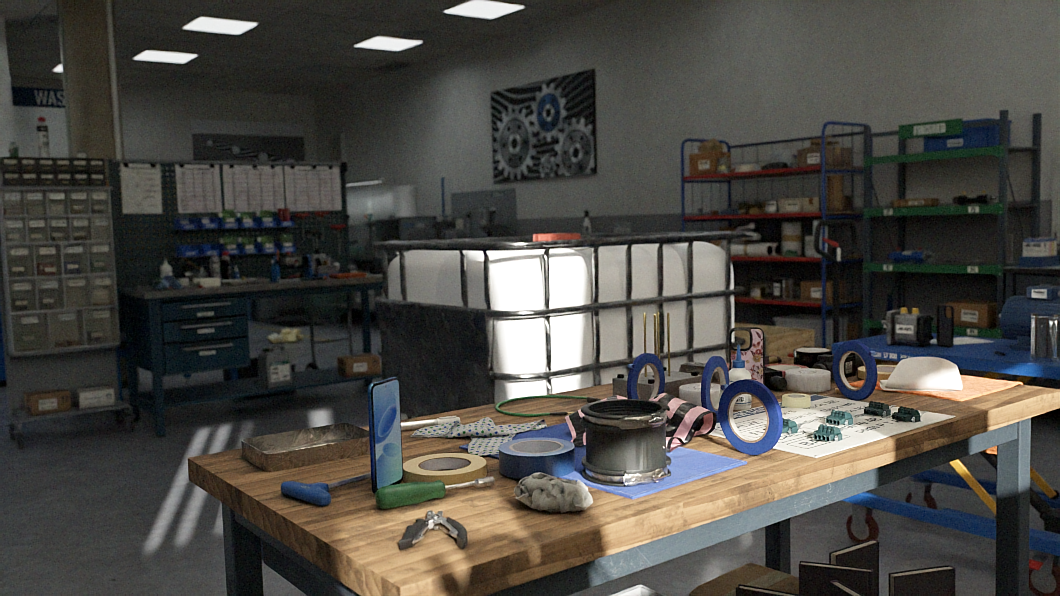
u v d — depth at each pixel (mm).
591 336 3189
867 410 1734
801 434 1604
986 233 5713
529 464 1364
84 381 5891
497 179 9804
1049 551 2853
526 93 9289
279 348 9639
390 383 1353
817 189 6665
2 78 8107
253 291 5922
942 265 5487
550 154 9052
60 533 3851
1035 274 4942
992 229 5681
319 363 8476
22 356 5670
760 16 6955
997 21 5567
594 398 1932
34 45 9300
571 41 8721
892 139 6168
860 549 2168
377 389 1322
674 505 1238
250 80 11845
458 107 10359
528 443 1458
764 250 6376
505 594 1128
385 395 1341
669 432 1576
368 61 10763
